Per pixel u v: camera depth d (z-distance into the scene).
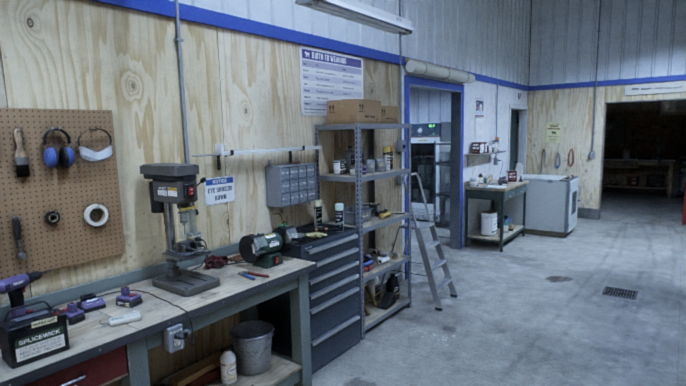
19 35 2.092
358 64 4.240
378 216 4.163
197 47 2.851
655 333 3.755
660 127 10.943
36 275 2.075
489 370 3.243
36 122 2.140
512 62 7.940
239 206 3.208
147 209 2.654
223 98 3.036
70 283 2.340
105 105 2.423
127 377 1.986
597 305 4.368
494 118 7.381
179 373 2.651
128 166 2.545
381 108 3.964
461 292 4.802
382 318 4.013
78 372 1.800
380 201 4.724
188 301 2.278
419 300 4.605
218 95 3.003
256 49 3.239
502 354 3.468
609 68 7.959
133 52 2.526
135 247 2.610
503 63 7.560
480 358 3.415
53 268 2.240
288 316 3.219
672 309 4.232
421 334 3.839
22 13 2.096
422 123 7.936
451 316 4.193
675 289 4.741
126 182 2.542
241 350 2.768
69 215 2.283
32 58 2.139
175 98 2.752
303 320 2.883
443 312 4.289
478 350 3.539
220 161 3.051
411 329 3.940
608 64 7.960
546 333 3.802
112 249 2.469
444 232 7.609
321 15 3.780
